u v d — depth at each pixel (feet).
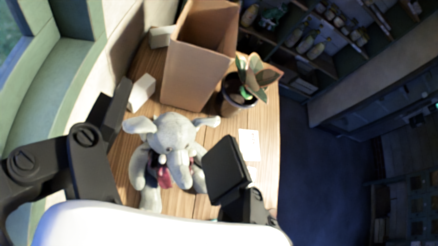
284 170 5.426
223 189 0.342
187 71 1.245
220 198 0.346
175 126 1.048
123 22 1.170
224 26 1.584
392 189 6.121
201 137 1.755
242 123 1.963
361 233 5.742
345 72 4.695
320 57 4.981
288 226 4.793
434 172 4.016
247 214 0.267
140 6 1.384
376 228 5.310
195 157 1.457
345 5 3.517
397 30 2.786
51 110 0.624
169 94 1.564
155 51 1.922
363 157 7.390
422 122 4.011
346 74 4.653
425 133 4.911
